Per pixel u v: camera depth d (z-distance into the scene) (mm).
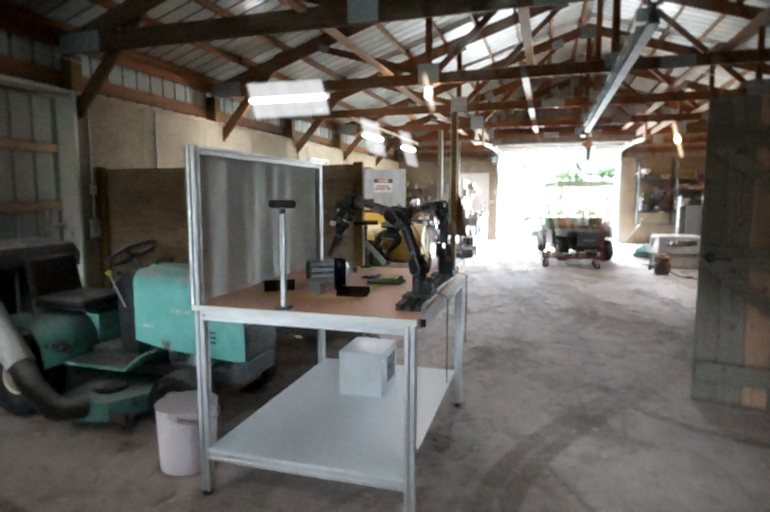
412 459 2187
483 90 13797
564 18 10075
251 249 2916
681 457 2863
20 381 3032
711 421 3316
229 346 3198
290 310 2292
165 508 2404
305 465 2337
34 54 5174
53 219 5469
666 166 14744
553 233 12144
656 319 6014
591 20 10655
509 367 4347
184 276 3299
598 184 11240
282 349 4867
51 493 2528
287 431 2656
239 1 5941
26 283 3991
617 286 8170
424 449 2953
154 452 2926
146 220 5592
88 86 5369
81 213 5504
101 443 3034
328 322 2236
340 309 2310
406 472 2201
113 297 3781
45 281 3740
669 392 3800
